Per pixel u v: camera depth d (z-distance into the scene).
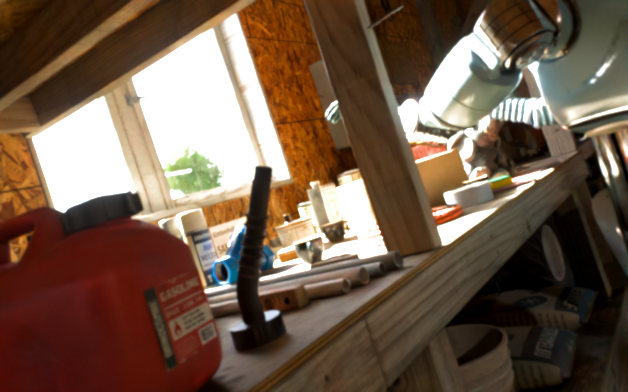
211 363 0.529
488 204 1.253
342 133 2.693
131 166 1.864
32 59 1.044
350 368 0.598
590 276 2.015
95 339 0.457
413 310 0.744
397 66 3.597
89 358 0.460
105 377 0.457
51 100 1.378
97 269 0.461
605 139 0.918
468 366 1.123
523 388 1.450
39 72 1.048
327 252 1.302
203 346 0.522
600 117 0.889
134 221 0.518
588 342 1.677
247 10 2.451
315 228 1.723
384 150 0.887
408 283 0.756
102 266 0.463
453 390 0.882
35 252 0.511
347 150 2.823
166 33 1.118
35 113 1.418
